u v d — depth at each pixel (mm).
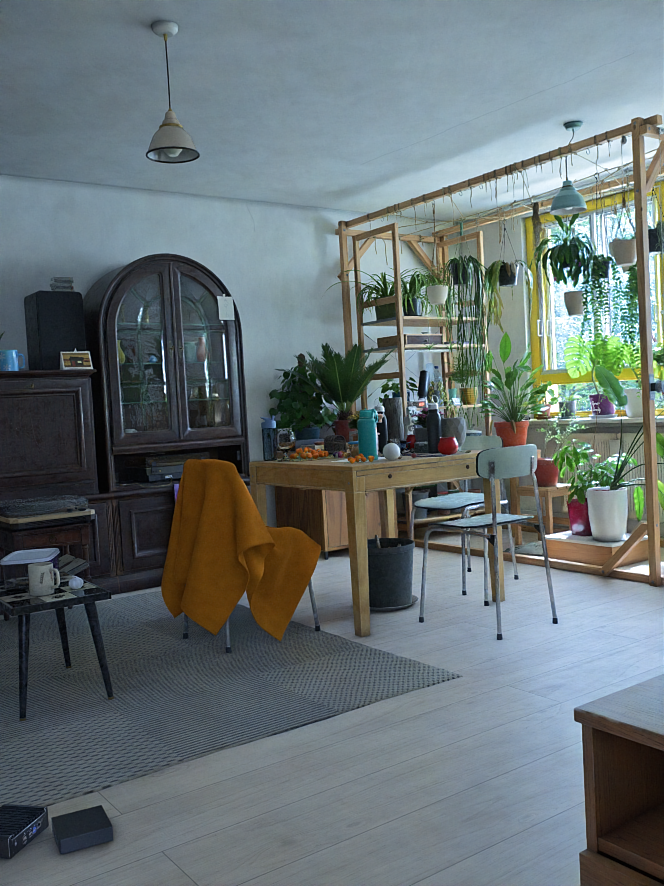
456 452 4285
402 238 6763
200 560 3606
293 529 3832
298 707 2923
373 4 3172
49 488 4832
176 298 5289
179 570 3811
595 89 4202
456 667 3280
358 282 6358
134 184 5471
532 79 4021
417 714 2813
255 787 2338
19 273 5156
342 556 5789
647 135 4321
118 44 3394
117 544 5005
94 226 5421
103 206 5454
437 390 6387
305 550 3841
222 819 2166
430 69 3830
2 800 2331
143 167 5105
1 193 5094
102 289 5120
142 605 4613
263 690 3118
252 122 4408
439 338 6272
